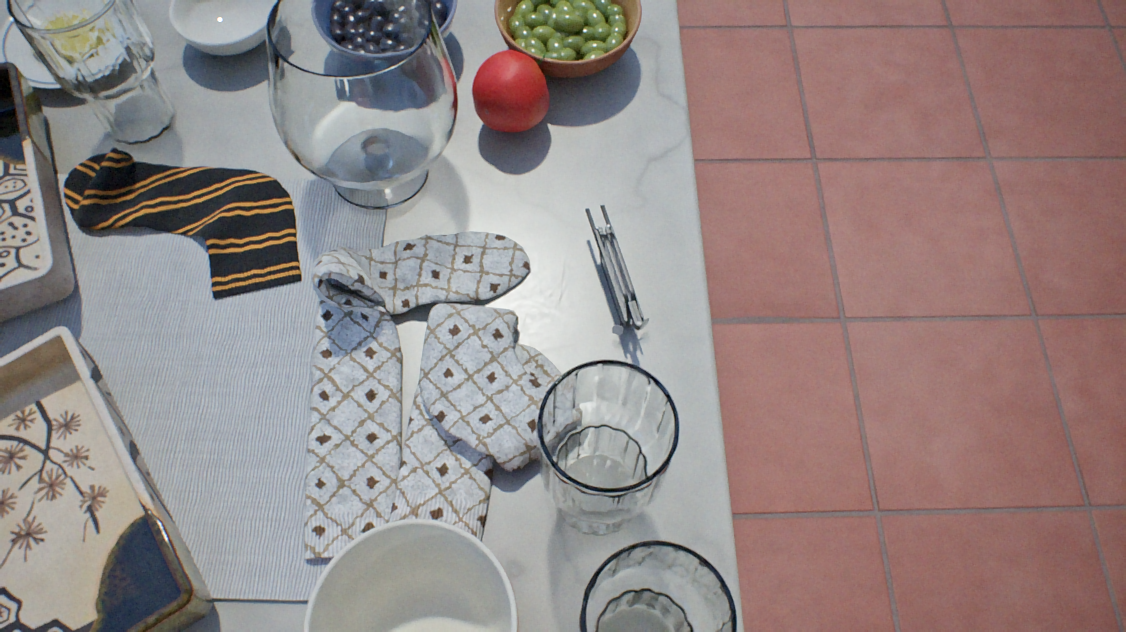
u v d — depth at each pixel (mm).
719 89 1738
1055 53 1795
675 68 767
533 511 595
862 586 1322
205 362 634
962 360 1488
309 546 571
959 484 1393
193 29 758
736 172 1651
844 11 1836
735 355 1486
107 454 586
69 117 734
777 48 1788
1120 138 1702
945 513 1374
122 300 655
